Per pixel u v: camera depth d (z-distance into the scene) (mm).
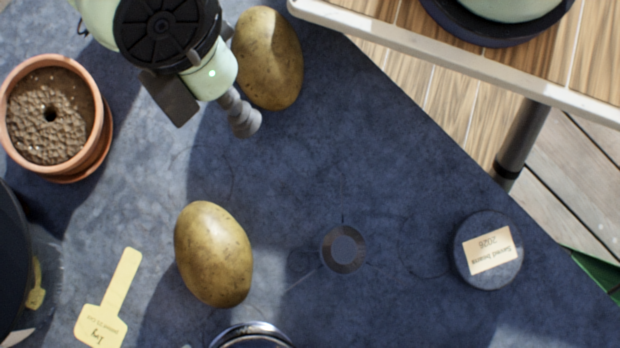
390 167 851
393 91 860
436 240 846
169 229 823
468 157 859
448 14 736
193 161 833
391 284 837
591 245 1771
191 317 815
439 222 849
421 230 846
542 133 1790
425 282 840
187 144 835
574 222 1773
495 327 841
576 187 1783
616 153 1801
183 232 766
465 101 1633
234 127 625
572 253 1760
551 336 845
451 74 1637
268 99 794
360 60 861
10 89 743
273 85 786
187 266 761
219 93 576
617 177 1795
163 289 816
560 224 1770
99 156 818
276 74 783
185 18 417
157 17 406
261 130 843
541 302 849
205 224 762
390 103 858
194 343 812
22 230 630
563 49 785
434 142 858
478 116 1632
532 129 1442
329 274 832
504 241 818
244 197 834
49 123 746
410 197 849
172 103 562
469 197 854
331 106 852
